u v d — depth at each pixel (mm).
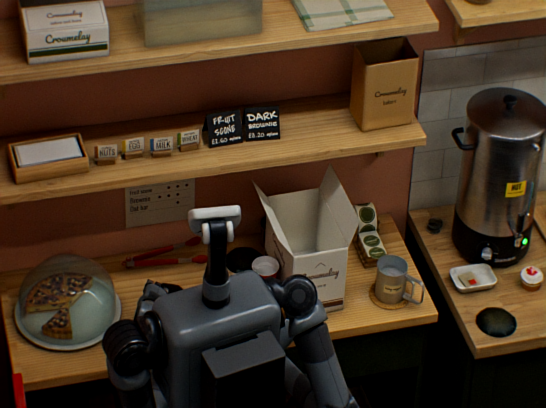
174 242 4642
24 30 3899
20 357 4257
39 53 3900
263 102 4448
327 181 4487
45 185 4115
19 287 4472
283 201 4513
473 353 4385
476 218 4539
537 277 4524
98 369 4234
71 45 3910
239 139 4289
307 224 4589
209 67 4332
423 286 4419
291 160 4267
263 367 3565
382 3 4196
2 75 3874
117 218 4535
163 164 4205
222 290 3623
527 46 4584
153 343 3620
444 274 4592
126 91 4302
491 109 4430
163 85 4324
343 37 4088
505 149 4377
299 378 3926
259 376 3575
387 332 4458
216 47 4008
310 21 4107
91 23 3901
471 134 4432
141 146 4220
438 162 4737
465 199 4547
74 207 4471
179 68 4307
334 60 4434
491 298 4520
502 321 4419
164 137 4208
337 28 4101
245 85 4399
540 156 4454
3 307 4406
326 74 4454
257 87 4414
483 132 4377
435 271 4624
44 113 4269
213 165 4211
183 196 4548
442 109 4627
